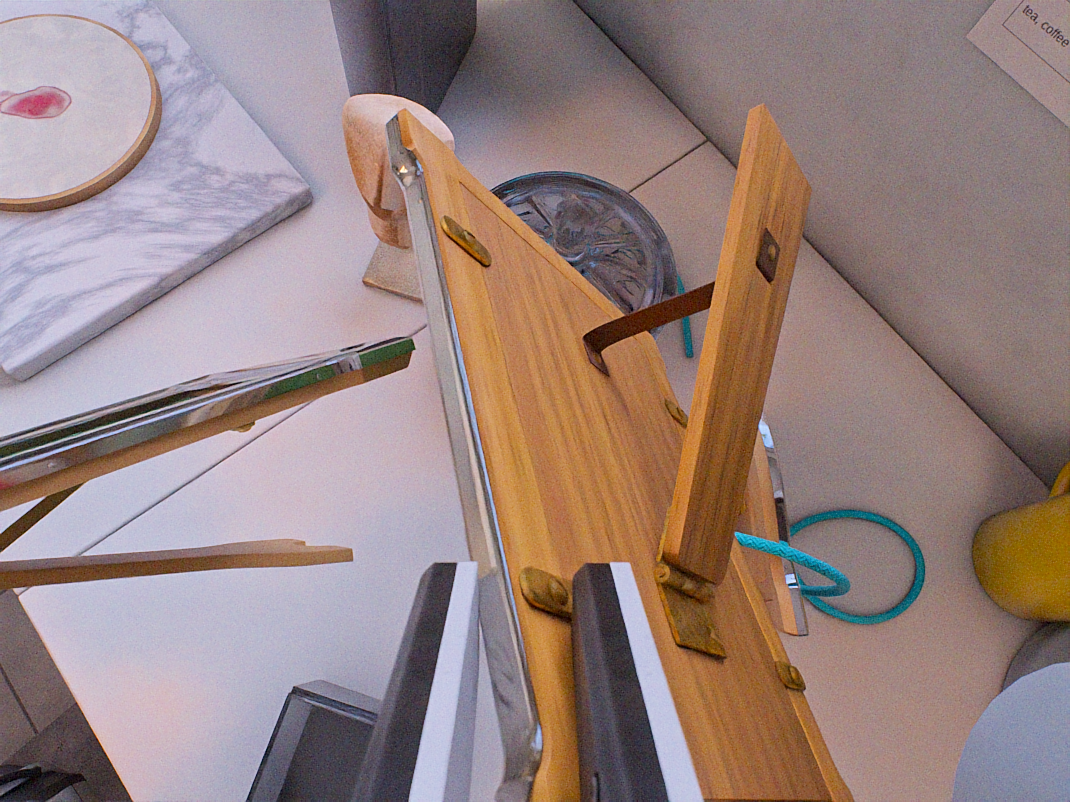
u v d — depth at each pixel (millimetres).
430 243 168
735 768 143
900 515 511
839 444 525
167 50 572
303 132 579
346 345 524
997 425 535
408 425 508
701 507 166
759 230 185
